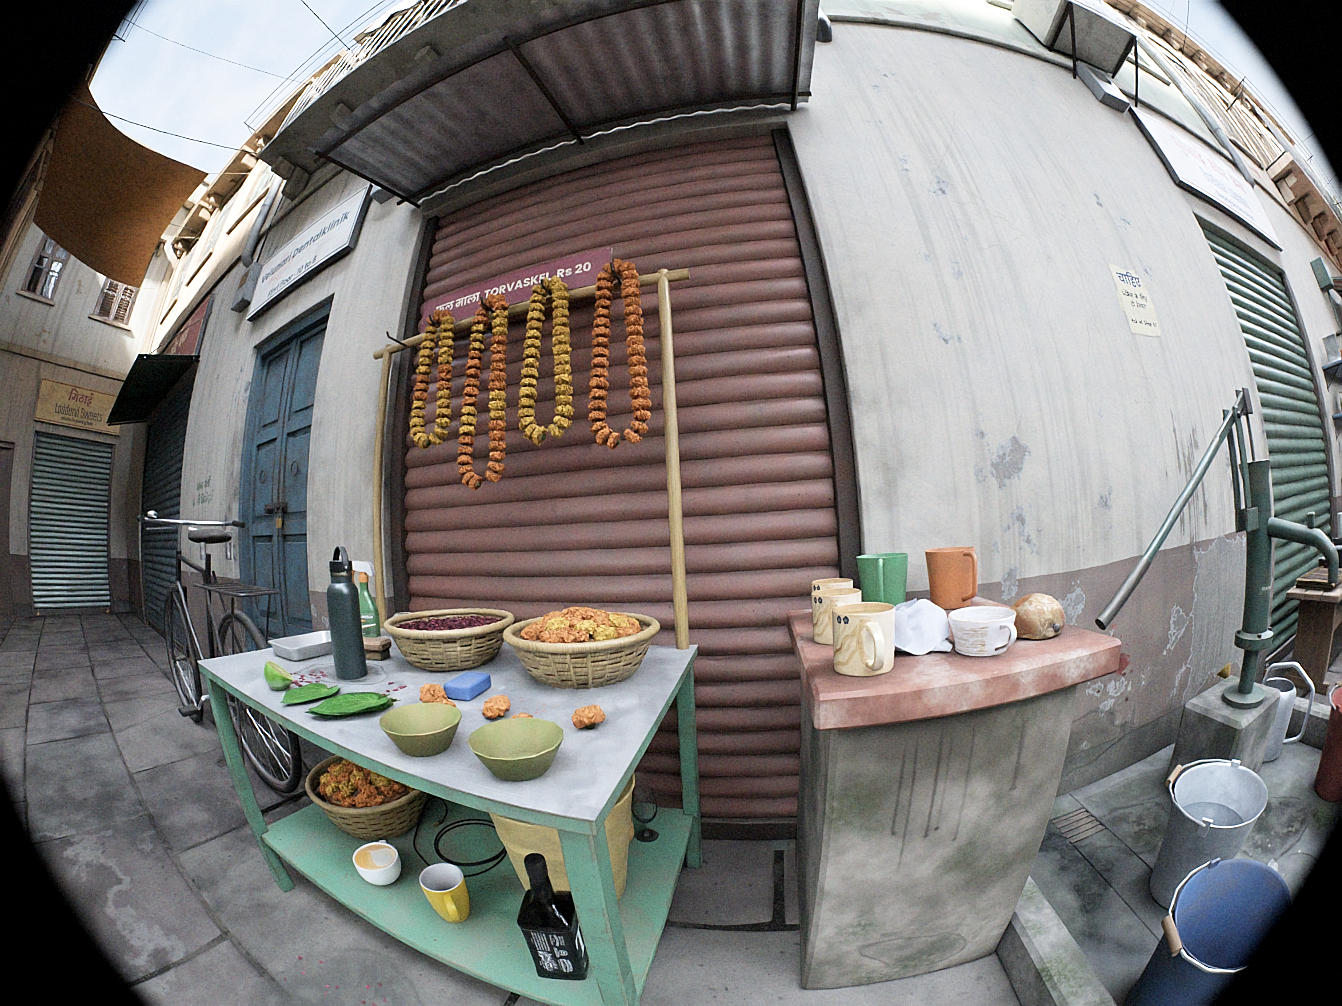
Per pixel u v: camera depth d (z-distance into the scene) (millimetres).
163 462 2119
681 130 1160
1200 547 718
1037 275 908
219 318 1854
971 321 951
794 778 1028
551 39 712
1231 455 470
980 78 948
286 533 1509
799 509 1086
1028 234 915
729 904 752
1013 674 405
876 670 488
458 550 1261
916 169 999
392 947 468
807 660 594
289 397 1576
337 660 643
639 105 1078
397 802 686
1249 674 366
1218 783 267
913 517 959
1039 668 397
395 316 1329
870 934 446
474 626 837
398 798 729
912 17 981
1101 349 853
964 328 955
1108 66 689
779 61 869
